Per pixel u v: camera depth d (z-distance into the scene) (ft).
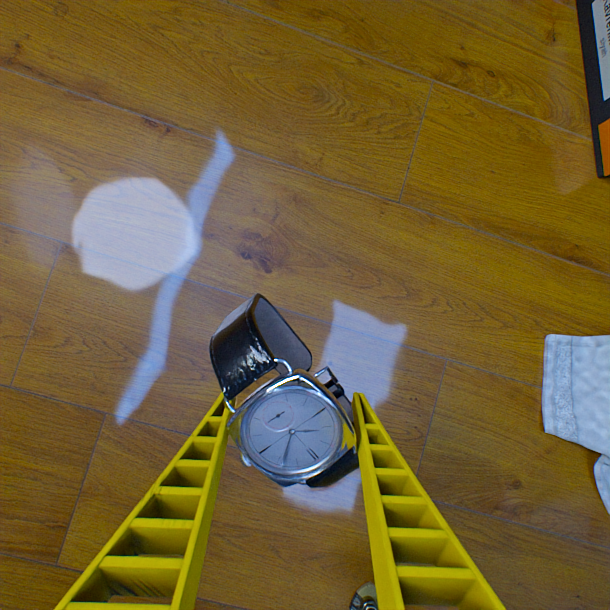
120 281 1.024
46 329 0.998
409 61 1.149
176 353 1.031
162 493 0.332
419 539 0.315
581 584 1.125
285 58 1.106
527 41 1.196
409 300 1.111
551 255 1.168
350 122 1.118
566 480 1.136
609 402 1.072
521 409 1.132
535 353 1.146
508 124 1.174
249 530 1.029
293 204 1.087
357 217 1.106
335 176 1.105
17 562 0.962
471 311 1.130
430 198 1.134
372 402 1.084
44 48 1.033
